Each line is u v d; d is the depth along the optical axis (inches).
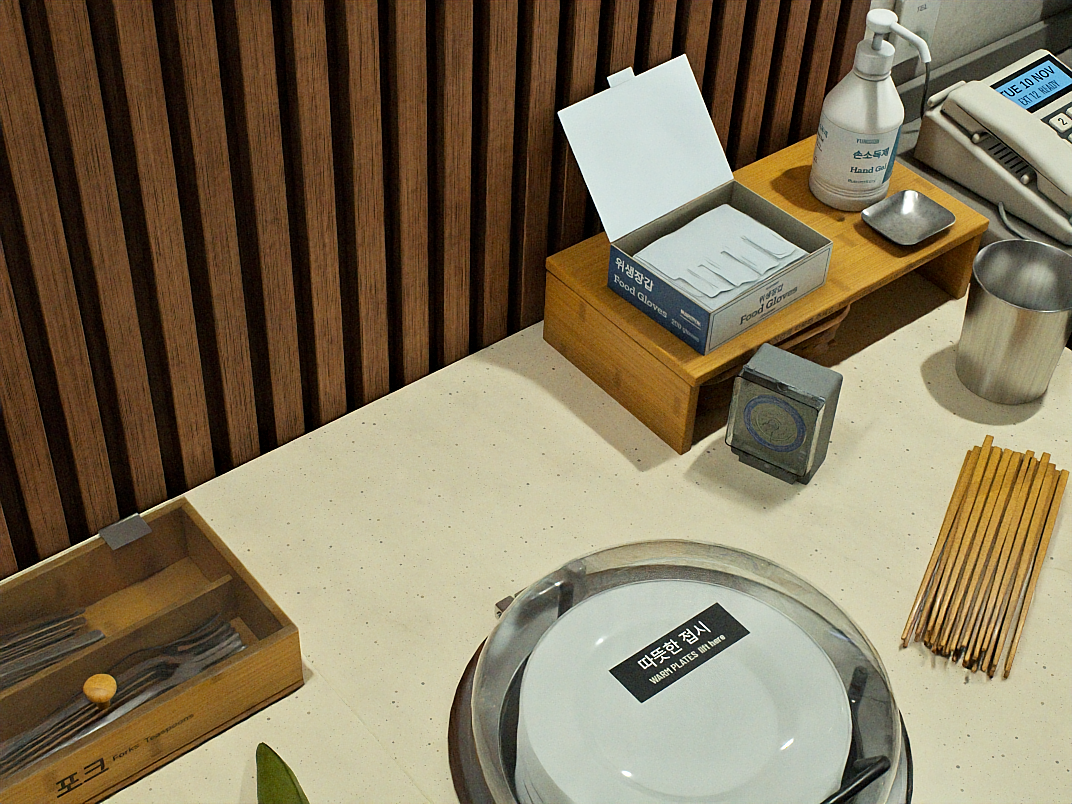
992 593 49.34
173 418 50.50
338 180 49.83
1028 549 50.69
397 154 50.09
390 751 45.25
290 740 45.39
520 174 54.62
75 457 48.44
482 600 49.37
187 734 44.42
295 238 50.04
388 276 53.70
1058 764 45.85
